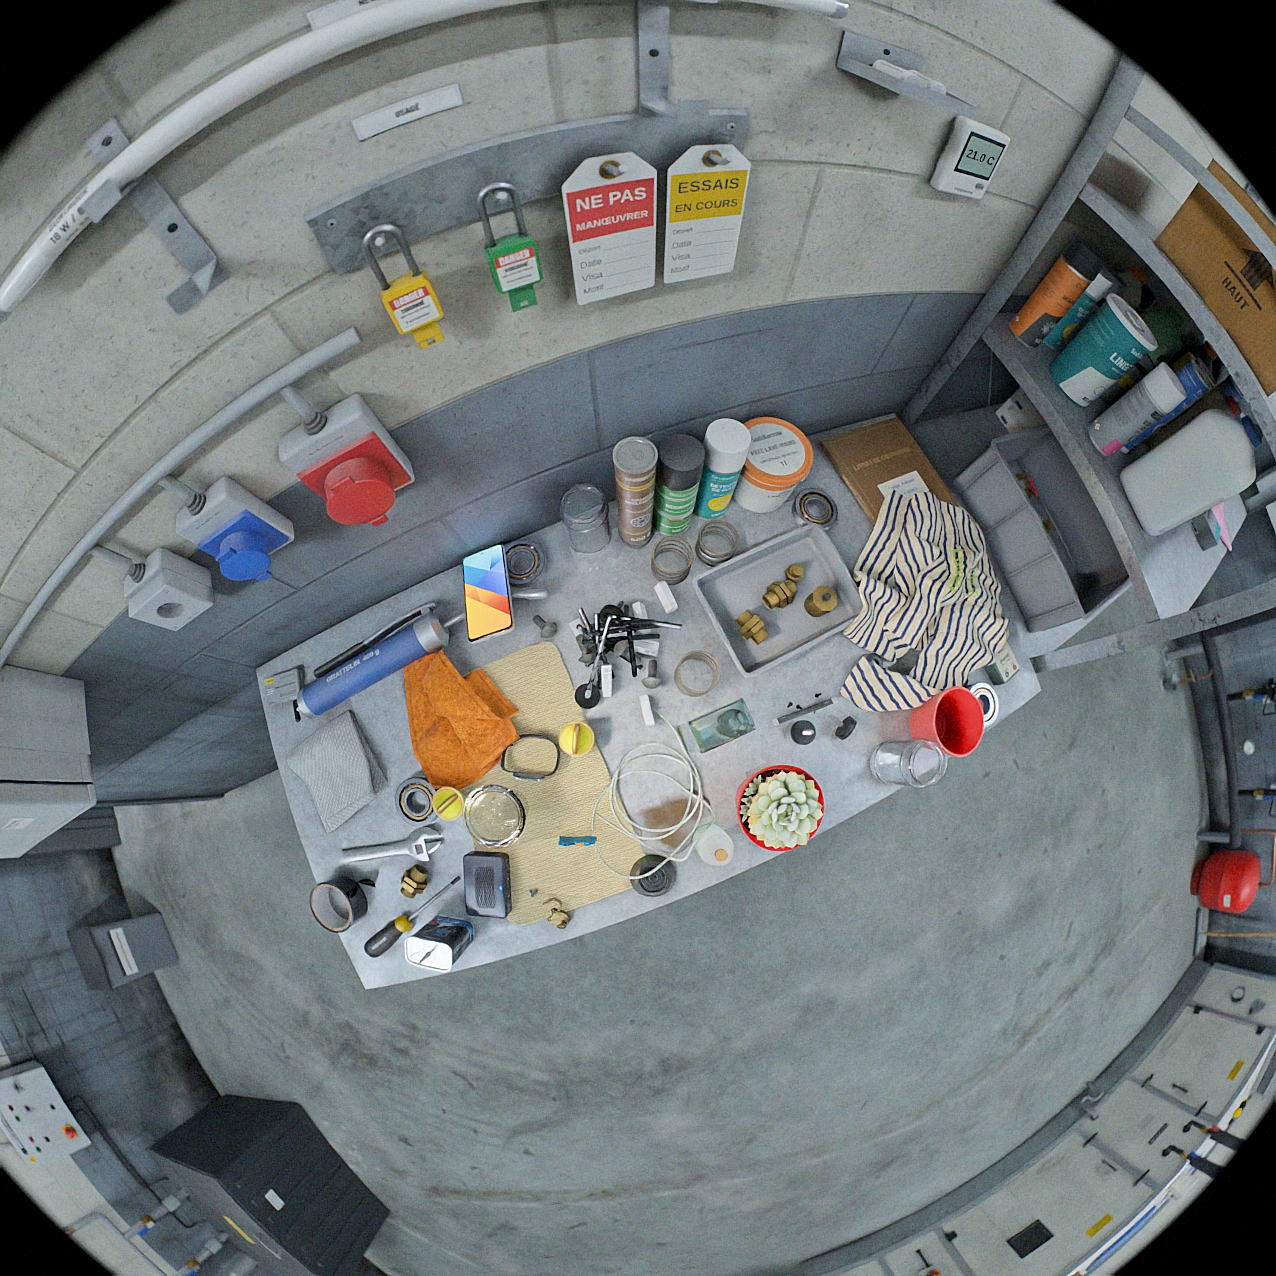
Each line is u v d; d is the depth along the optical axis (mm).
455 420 467
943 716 687
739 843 679
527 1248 1082
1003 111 127
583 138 200
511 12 84
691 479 597
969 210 294
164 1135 727
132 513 317
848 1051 1289
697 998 1377
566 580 764
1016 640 710
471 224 253
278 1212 650
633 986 1397
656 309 412
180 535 358
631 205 258
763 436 669
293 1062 1335
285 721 744
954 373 704
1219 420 204
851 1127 1198
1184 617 347
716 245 318
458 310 332
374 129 143
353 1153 1225
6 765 267
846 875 1431
